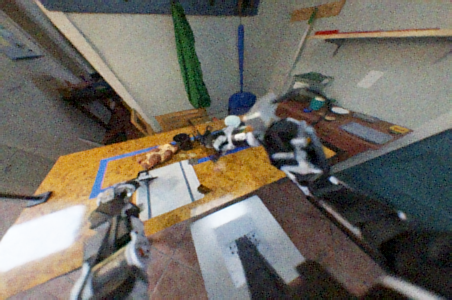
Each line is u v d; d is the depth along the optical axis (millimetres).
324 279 118
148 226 407
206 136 363
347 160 1051
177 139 650
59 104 1492
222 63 1030
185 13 702
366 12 645
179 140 667
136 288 162
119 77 836
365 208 168
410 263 102
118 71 809
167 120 1218
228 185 512
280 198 1120
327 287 108
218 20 797
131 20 658
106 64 759
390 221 144
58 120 1374
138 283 170
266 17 886
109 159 650
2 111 962
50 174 586
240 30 847
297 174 248
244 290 467
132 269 175
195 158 632
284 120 194
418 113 648
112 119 2402
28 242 384
